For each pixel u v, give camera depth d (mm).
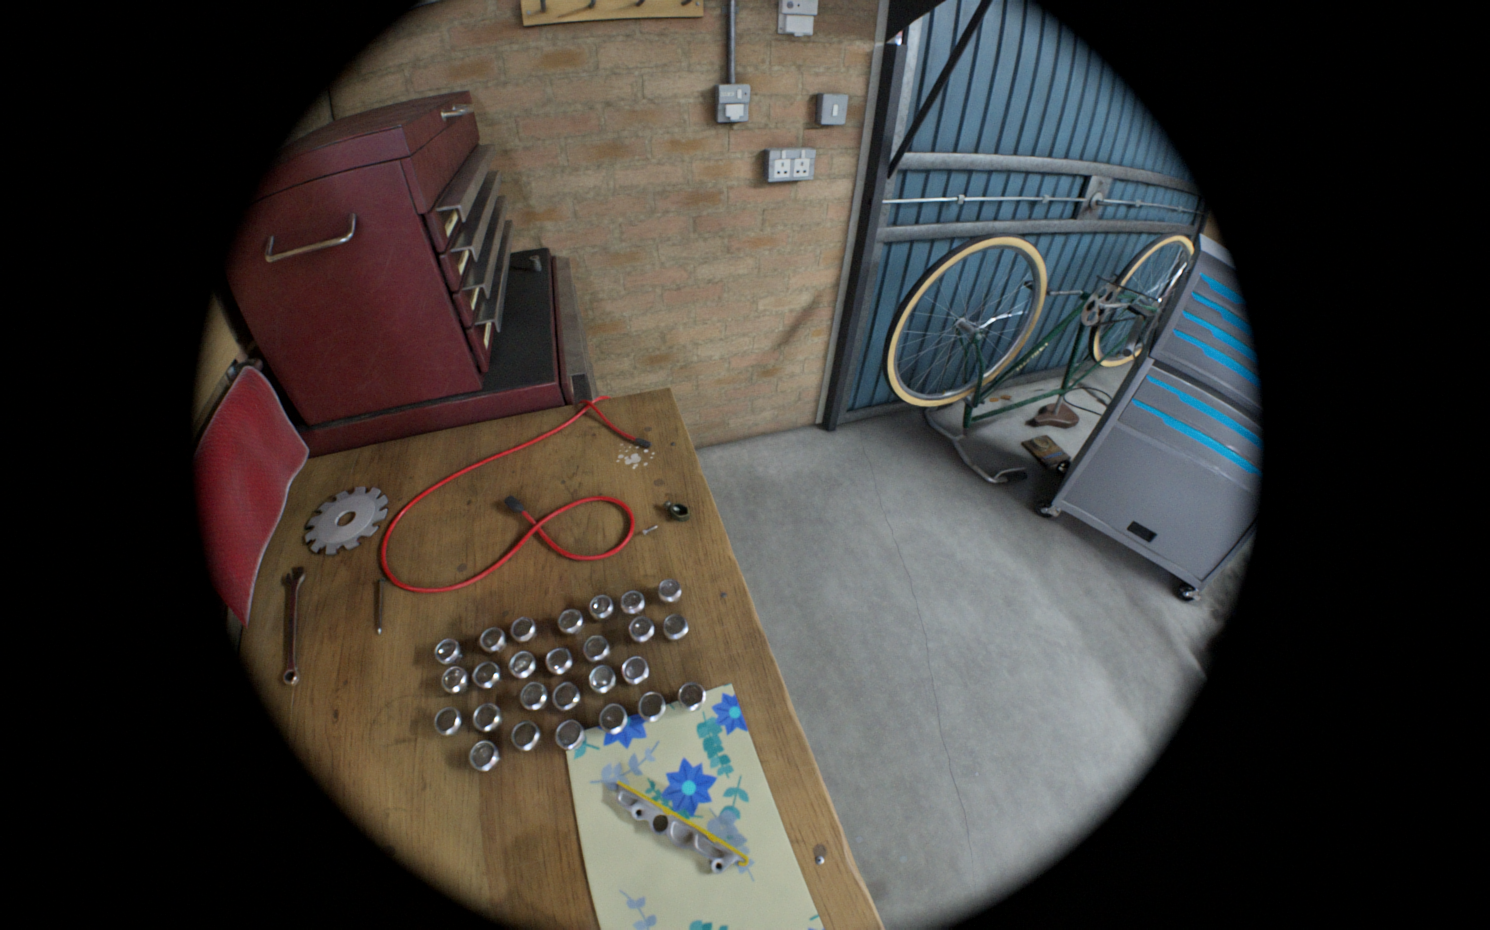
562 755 411
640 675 455
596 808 377
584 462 697
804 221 1481
